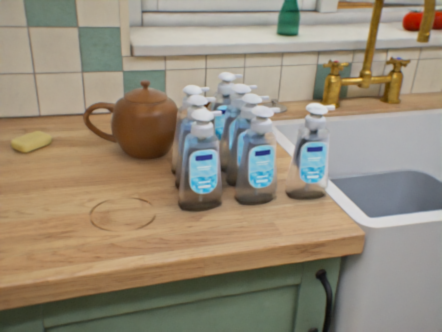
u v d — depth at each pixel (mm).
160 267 729
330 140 1303
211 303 846
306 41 1296
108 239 768
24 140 1024
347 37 1354
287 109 1312
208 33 1330
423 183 1294
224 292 834
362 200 1284
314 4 1510
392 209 1326
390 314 948
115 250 744
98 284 710
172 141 1013
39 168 966
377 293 912
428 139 1393
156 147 994
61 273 694
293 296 894
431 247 898
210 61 1262
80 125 1166
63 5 1114
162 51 1198
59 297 701
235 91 918
